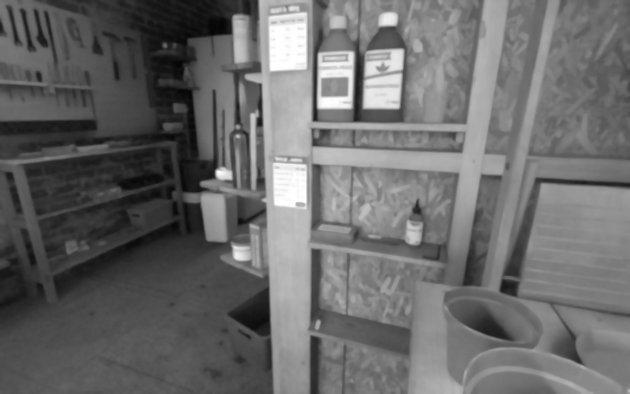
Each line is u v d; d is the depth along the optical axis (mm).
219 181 1309
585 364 354
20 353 1501
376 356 1027
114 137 2419
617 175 624
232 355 1492
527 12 663
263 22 790
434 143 794
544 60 423
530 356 253
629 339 401
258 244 1178
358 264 961
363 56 798
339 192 920
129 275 2222
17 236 1842
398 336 922
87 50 2126
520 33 676
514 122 482
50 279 1862
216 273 2253
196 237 2904
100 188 2249
